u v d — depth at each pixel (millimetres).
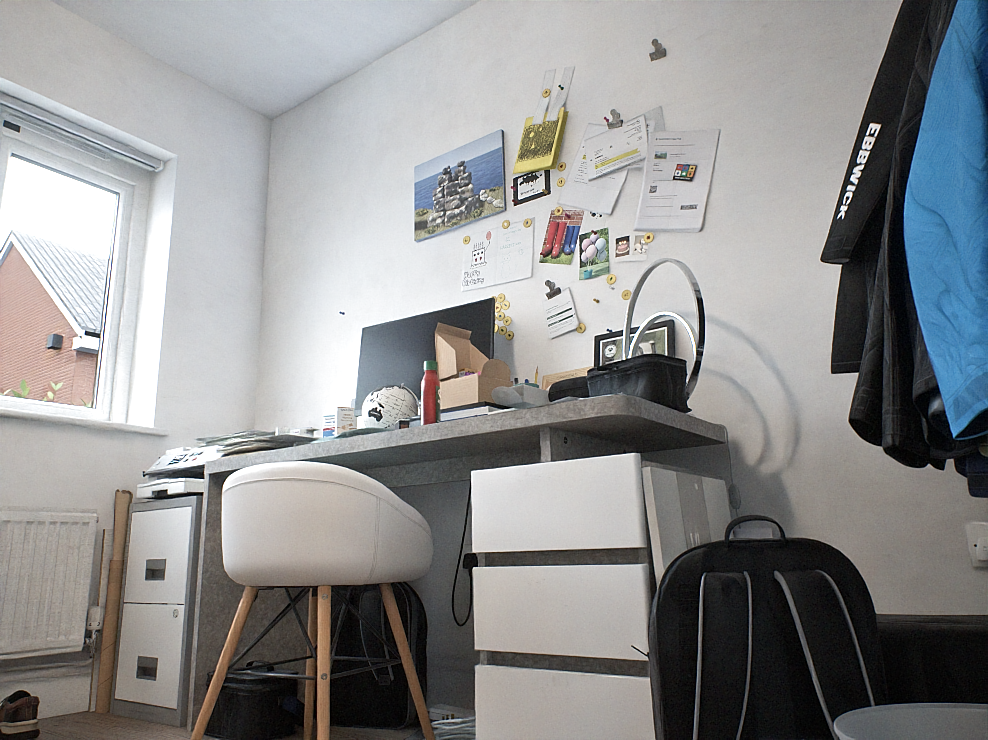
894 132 1272
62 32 2739
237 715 1947
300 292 3105
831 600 1047
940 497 1604
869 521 1677
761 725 1060
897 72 1317
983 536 1538
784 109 1981
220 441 2528
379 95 3036
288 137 3378
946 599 1563
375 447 1820
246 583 1702
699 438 1784
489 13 2736
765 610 1098
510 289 2430
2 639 2194
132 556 2442
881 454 1688
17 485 2363
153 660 2258
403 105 2932
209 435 2945
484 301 2330
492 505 1576
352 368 2821
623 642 1345
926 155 1020
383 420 2163
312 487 1606
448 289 2598
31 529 2305
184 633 2191
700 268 2041
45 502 2421
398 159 2889
